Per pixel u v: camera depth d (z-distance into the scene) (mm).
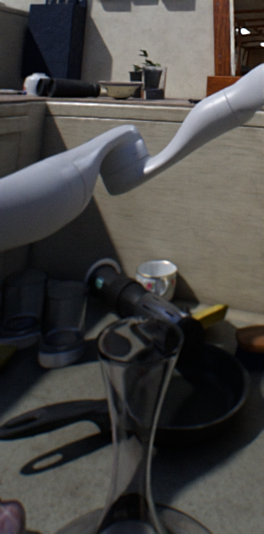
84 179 668
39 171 622
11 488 601
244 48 7206
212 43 1829
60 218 616
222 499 590
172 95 1840
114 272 1020
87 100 1234
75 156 694
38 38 1925
